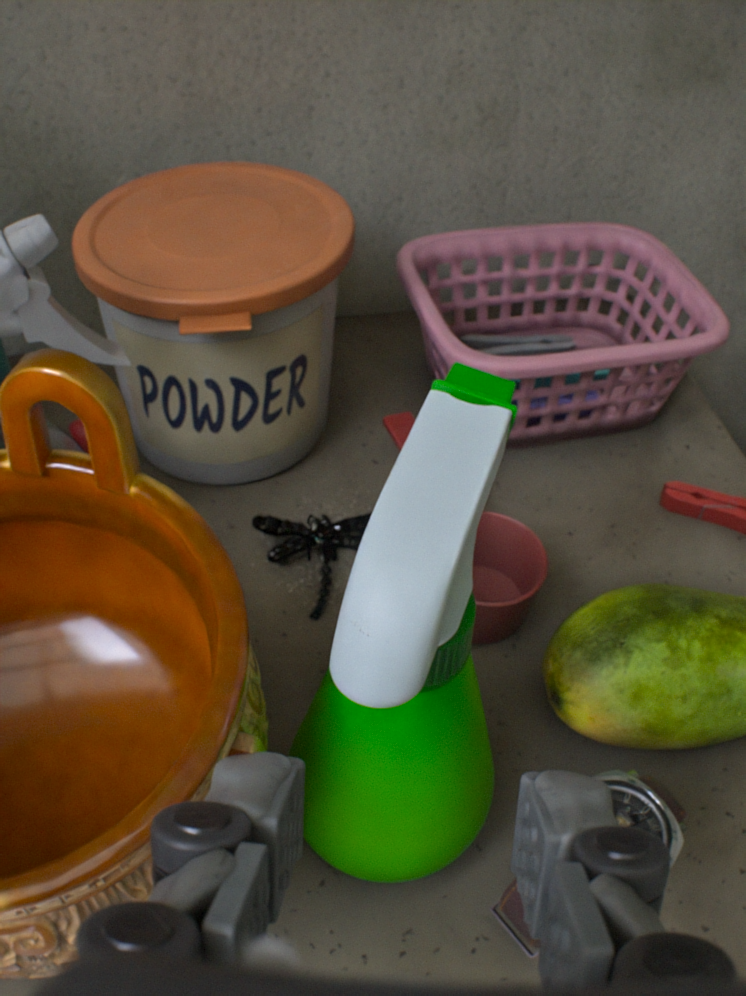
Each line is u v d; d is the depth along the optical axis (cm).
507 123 50.1
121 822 19.2
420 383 52.3
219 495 45.6
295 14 42.7
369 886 32.2
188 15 41.5
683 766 36.0
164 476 46.3
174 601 30.2
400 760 25.7
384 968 29.9
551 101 49.5
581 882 9.8
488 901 31.9
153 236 39.6
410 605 19.6
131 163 47.1
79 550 30.4
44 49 40.9
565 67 47.9
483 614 37.7
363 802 27.1
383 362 53.5
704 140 53.3
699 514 45.5
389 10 43.6
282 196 42.6
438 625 20.0
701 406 52.2
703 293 47.1
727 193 56.8
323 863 32.7
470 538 21.6
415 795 26.7
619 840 10.6
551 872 11.1
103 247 39.0
